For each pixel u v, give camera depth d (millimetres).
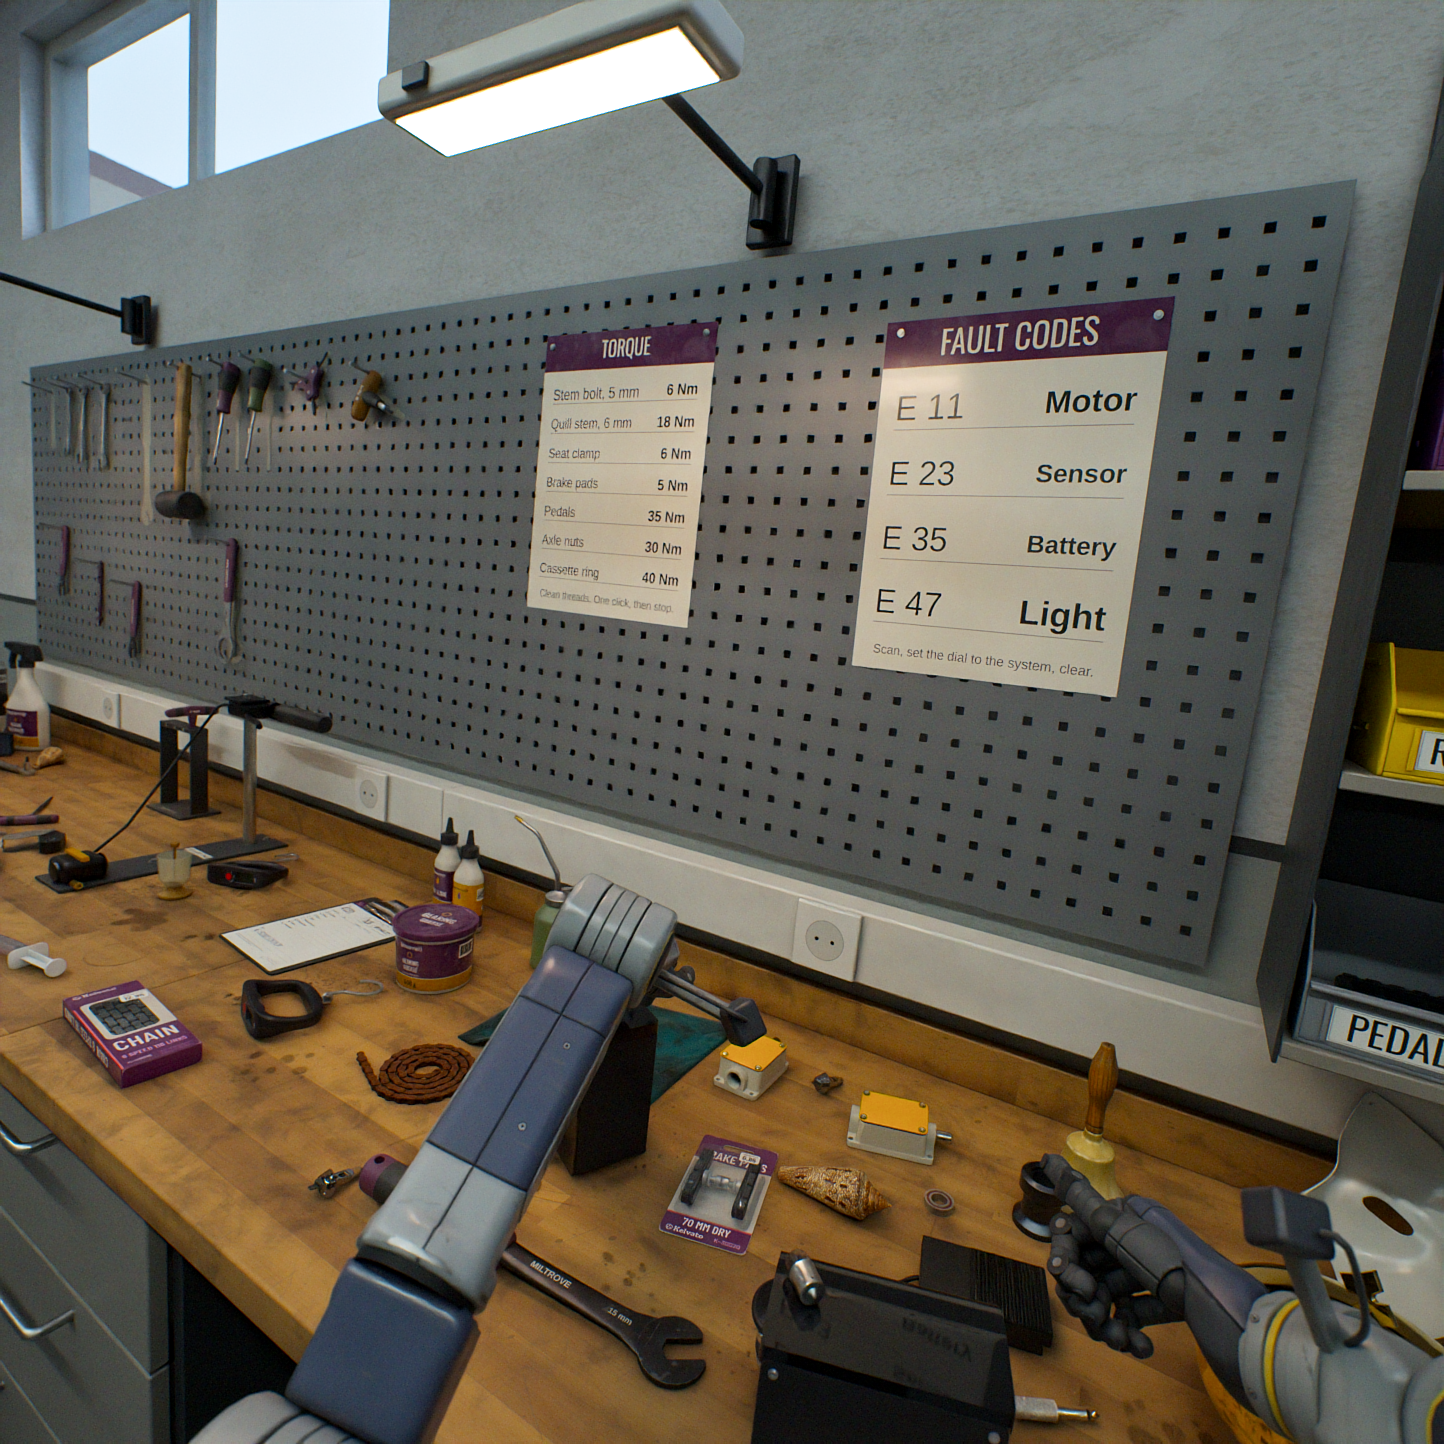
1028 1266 646
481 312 1241
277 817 1622
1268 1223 325
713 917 1063
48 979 959
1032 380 849
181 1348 762
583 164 1142
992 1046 925
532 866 1223
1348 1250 310
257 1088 804
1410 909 706
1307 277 724
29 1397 936
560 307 1162
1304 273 725
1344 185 706
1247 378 753
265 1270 596
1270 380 744
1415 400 553
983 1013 890
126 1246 757
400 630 1392
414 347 1323
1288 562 762
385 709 1429
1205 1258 411
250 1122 753
